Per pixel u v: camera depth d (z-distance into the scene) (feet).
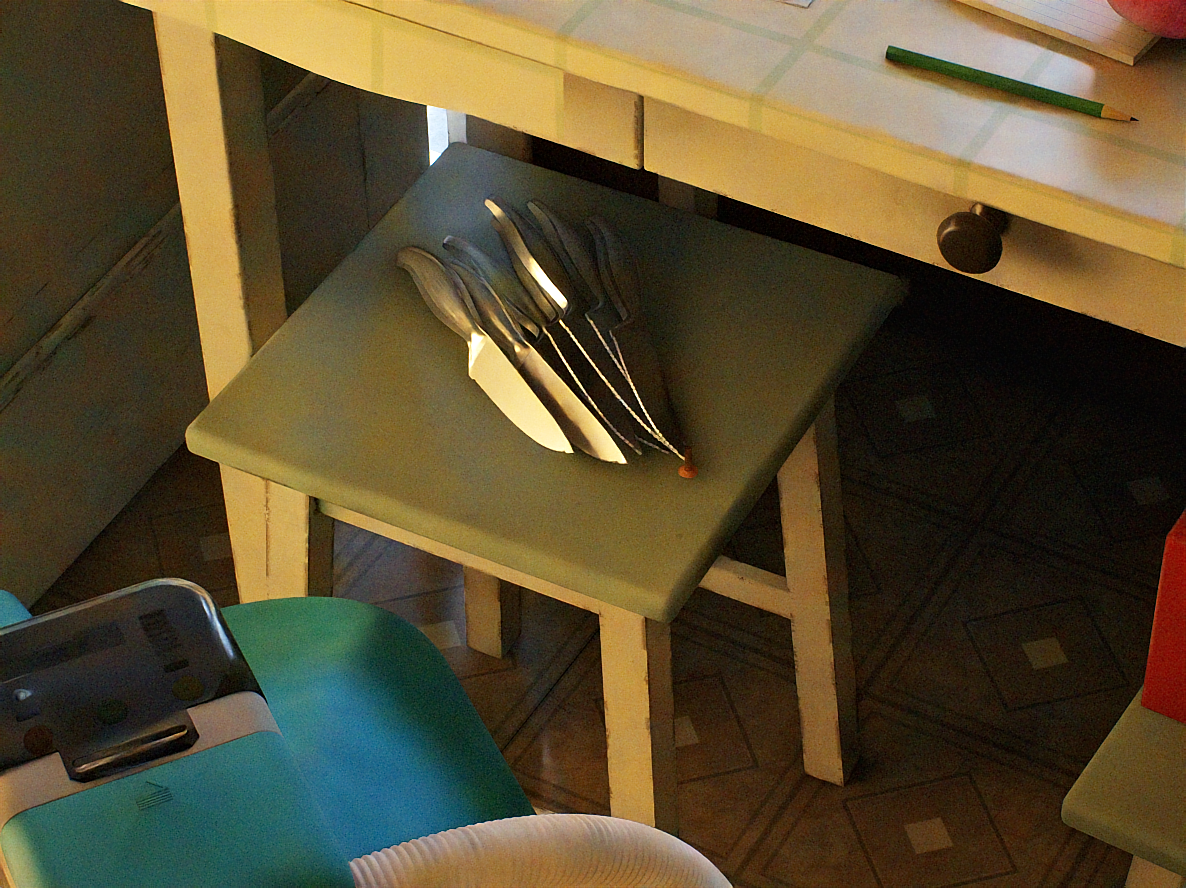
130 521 7.707
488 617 7.227
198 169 5.840
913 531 7.624
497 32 5.025
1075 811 5.057
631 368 5.822
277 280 6.104
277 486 5.935
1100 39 4.889
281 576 6.086
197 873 3.335
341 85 8.049
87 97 6.986
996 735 7.109
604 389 5.808
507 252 6.171
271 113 7.802
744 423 5.771
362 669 4.646
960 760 7.053
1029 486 7.738
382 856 3.529
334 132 8.095
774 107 4.815
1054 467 7.789
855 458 7.830
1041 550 7.564
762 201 5.181
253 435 5.773
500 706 7.207
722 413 5.794
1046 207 4.652
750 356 5.916
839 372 5.902
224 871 3.337
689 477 5.658
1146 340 7.832
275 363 5.927
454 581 7.522
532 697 7.227
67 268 7.192
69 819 3.397
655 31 4.963
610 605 5.670
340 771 4.302
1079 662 7.278
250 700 3.531
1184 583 4.976
